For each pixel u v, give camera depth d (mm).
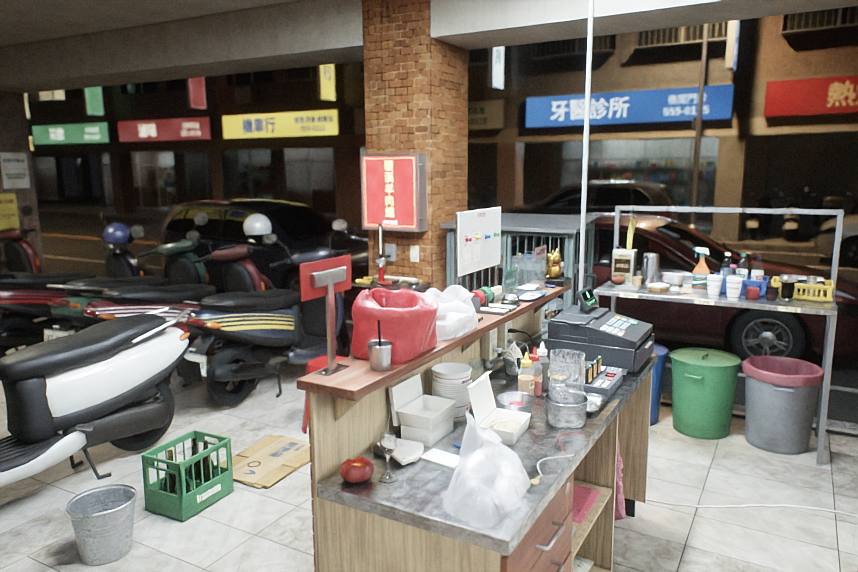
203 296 5304
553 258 3159
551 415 2208
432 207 4755
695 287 4351
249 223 5491
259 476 3645
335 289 1844
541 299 2870
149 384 3845
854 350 6092
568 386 2529
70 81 6834
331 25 4928
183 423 4481
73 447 3483
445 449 2030
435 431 2070
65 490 3574
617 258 4532
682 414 4220
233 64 5697
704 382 4083
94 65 6327
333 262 1826
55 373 3473
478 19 4350
